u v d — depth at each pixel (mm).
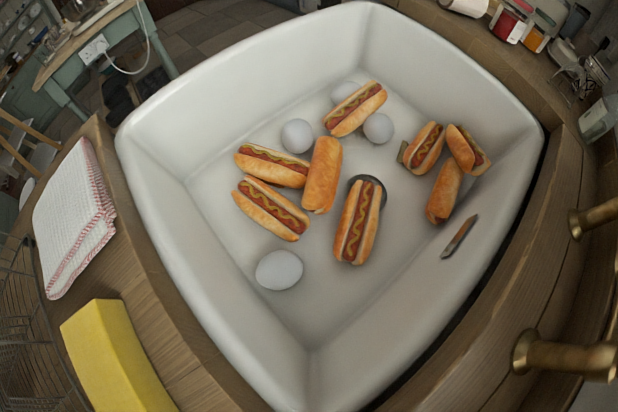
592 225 138
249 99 408
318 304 371
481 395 121
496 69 294
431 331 181
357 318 351
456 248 262
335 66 499
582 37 241
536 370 121
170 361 131
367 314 331
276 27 324
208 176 446
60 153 194
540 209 183
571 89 282
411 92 486
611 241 120
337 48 449
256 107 439
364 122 447
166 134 327
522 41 303
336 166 410
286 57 383
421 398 128
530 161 247
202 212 418
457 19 305
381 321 264
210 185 439
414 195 439
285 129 419
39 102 1144
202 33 1721
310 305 371
